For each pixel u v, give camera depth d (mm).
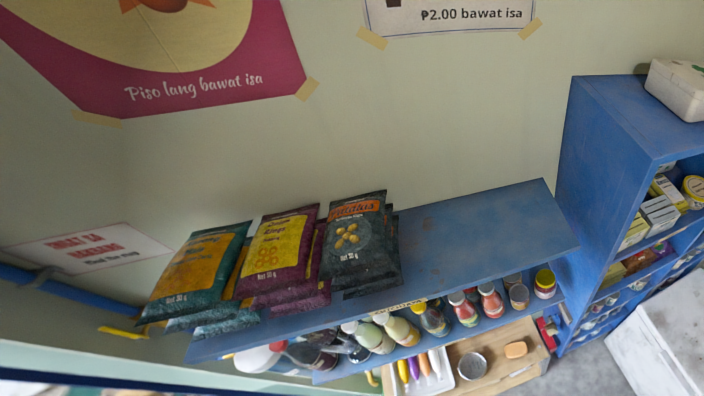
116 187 144
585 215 597
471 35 368
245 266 216
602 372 1500
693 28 600
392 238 410
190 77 161
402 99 367
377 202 375
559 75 508
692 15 569
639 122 433
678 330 1063
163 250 211
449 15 327
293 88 250
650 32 547
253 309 217
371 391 920
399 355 506
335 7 233
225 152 226
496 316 645
